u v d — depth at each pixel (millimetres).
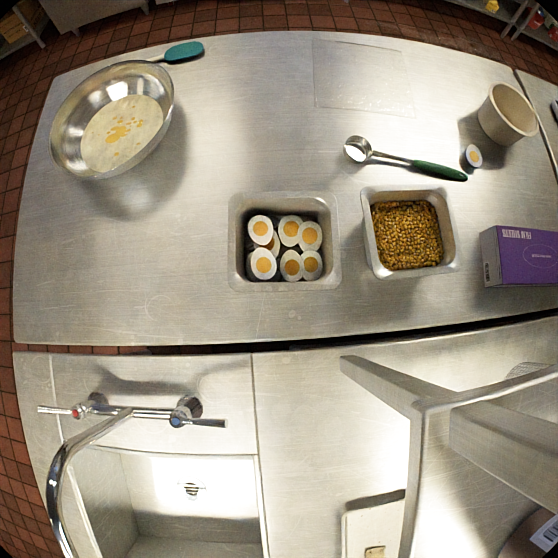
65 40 1765
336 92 691
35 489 1386
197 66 700
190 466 849
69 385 611
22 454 1414
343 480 594
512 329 630
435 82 702
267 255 570
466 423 173
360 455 601
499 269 581
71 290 635
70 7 1351
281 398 615
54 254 644
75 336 624
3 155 1639
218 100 686
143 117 661
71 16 1443
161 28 1746
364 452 601
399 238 595
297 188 661
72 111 618
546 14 1701
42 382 610
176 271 641
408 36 1749
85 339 624
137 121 660
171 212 654
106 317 629
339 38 715
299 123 679
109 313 630
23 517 1345
